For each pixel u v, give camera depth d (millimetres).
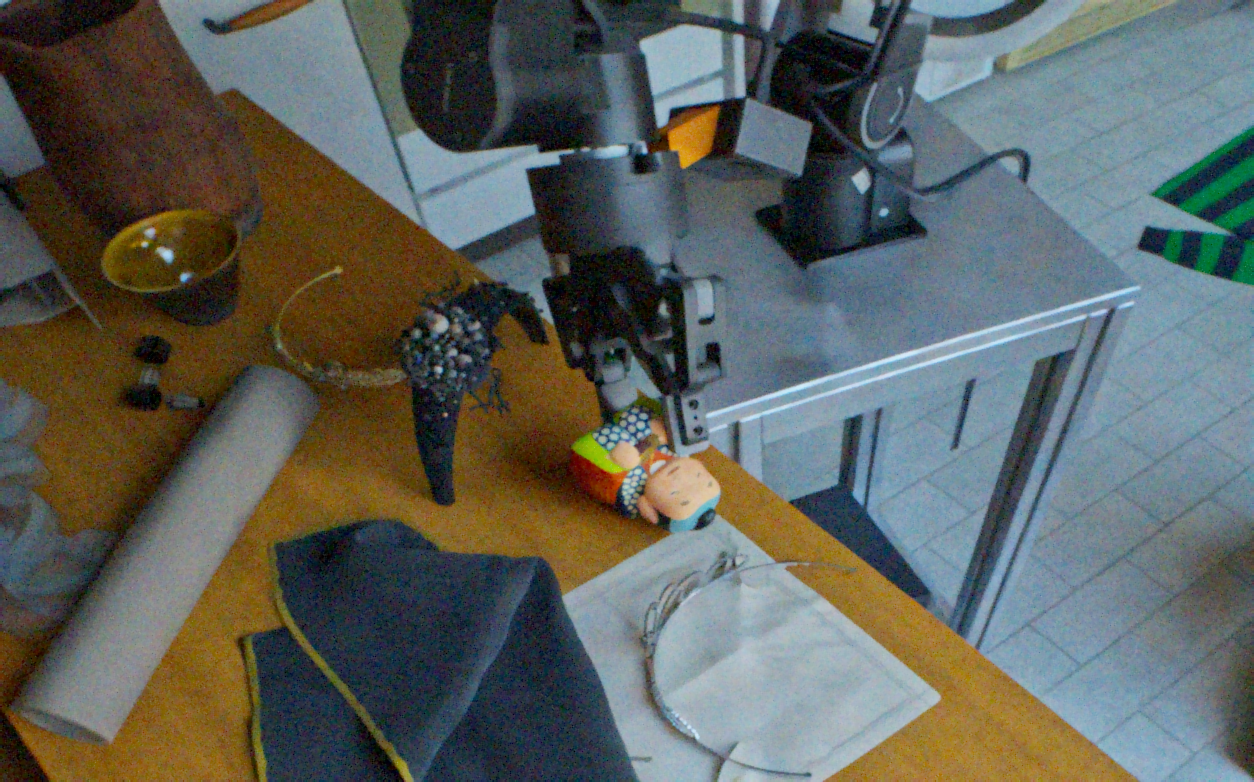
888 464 1598
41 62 566
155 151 639
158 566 547
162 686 565
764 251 744
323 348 686
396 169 1480
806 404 702
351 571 573
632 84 466
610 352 605
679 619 584
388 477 633
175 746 548
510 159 1608
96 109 604
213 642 578
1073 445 906
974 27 1637
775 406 688
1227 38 2199
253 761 544
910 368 714
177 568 554
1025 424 890
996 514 1019
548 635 567
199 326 698
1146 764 1366
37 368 681
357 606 575
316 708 554
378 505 623
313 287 715
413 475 633
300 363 661
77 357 685
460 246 1737
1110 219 1883
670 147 509
